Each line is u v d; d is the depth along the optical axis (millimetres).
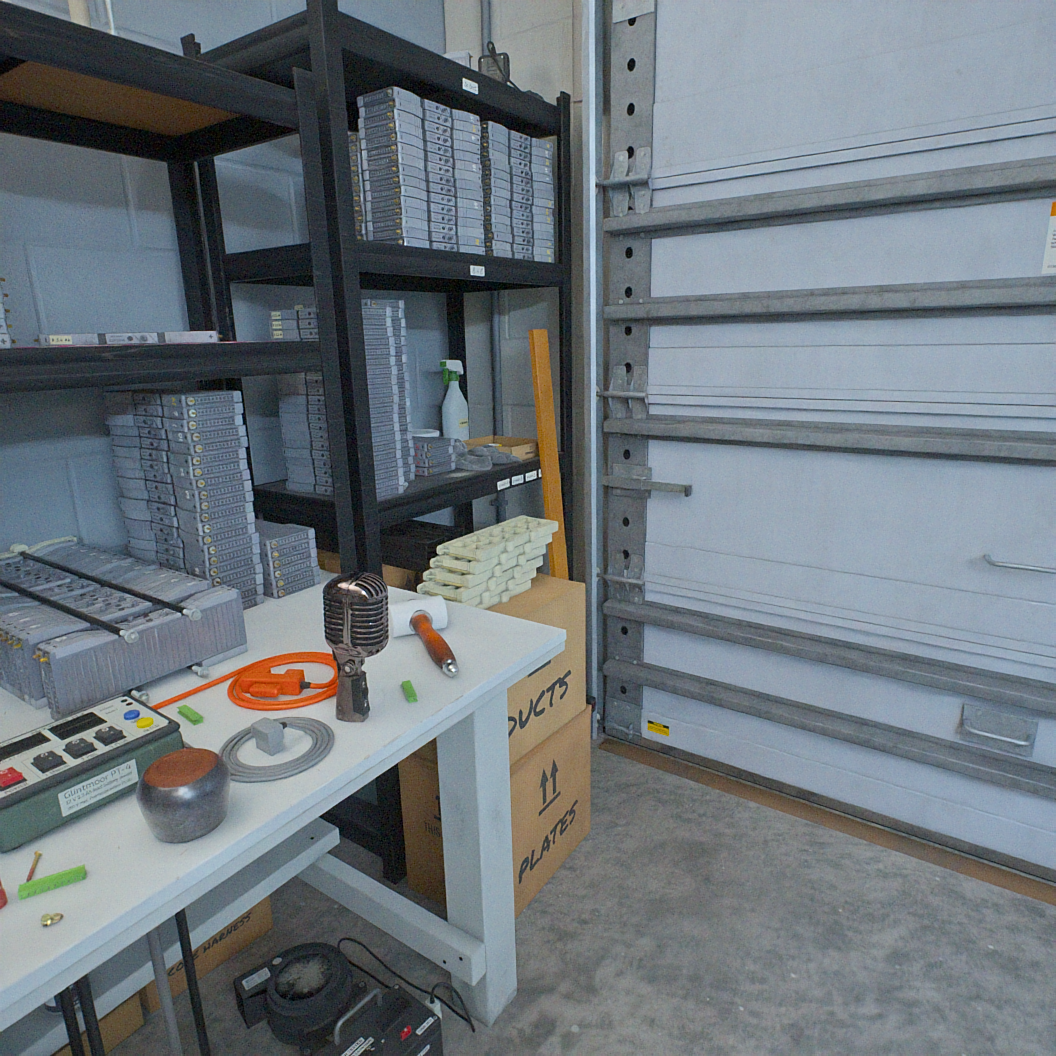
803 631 1847
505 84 1640
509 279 1745
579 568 2269
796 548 1810
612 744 2220
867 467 1672
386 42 1351
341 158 1291
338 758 842
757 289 1720
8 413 1339
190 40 1425
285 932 1552
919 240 1511
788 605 1840
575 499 2219
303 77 1207
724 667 1998
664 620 2000
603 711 2318
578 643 1660
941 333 1527
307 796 776
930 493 1610
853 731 1771
